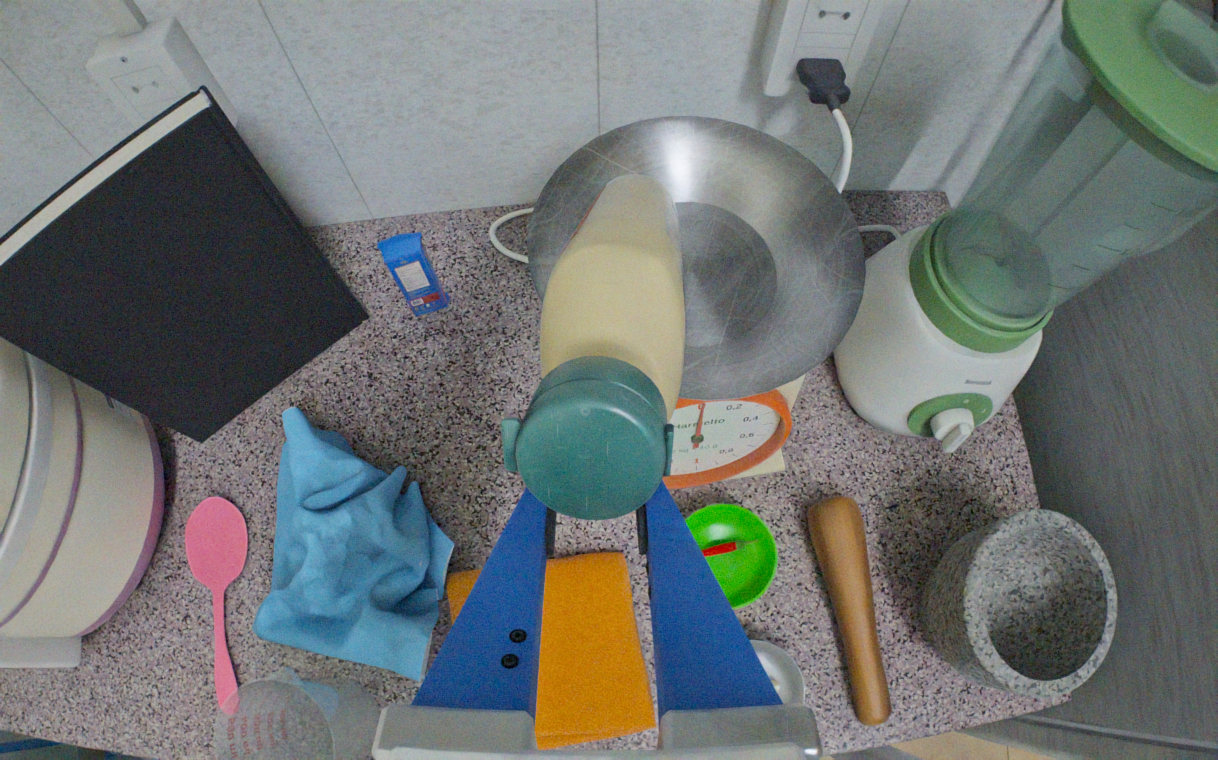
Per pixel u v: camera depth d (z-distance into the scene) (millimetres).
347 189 614
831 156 606
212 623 513
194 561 529
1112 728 464
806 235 396
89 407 441
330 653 444
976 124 552
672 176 421
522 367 593
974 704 467
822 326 361
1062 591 432
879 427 542
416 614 479
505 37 455
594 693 475
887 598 505
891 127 563
